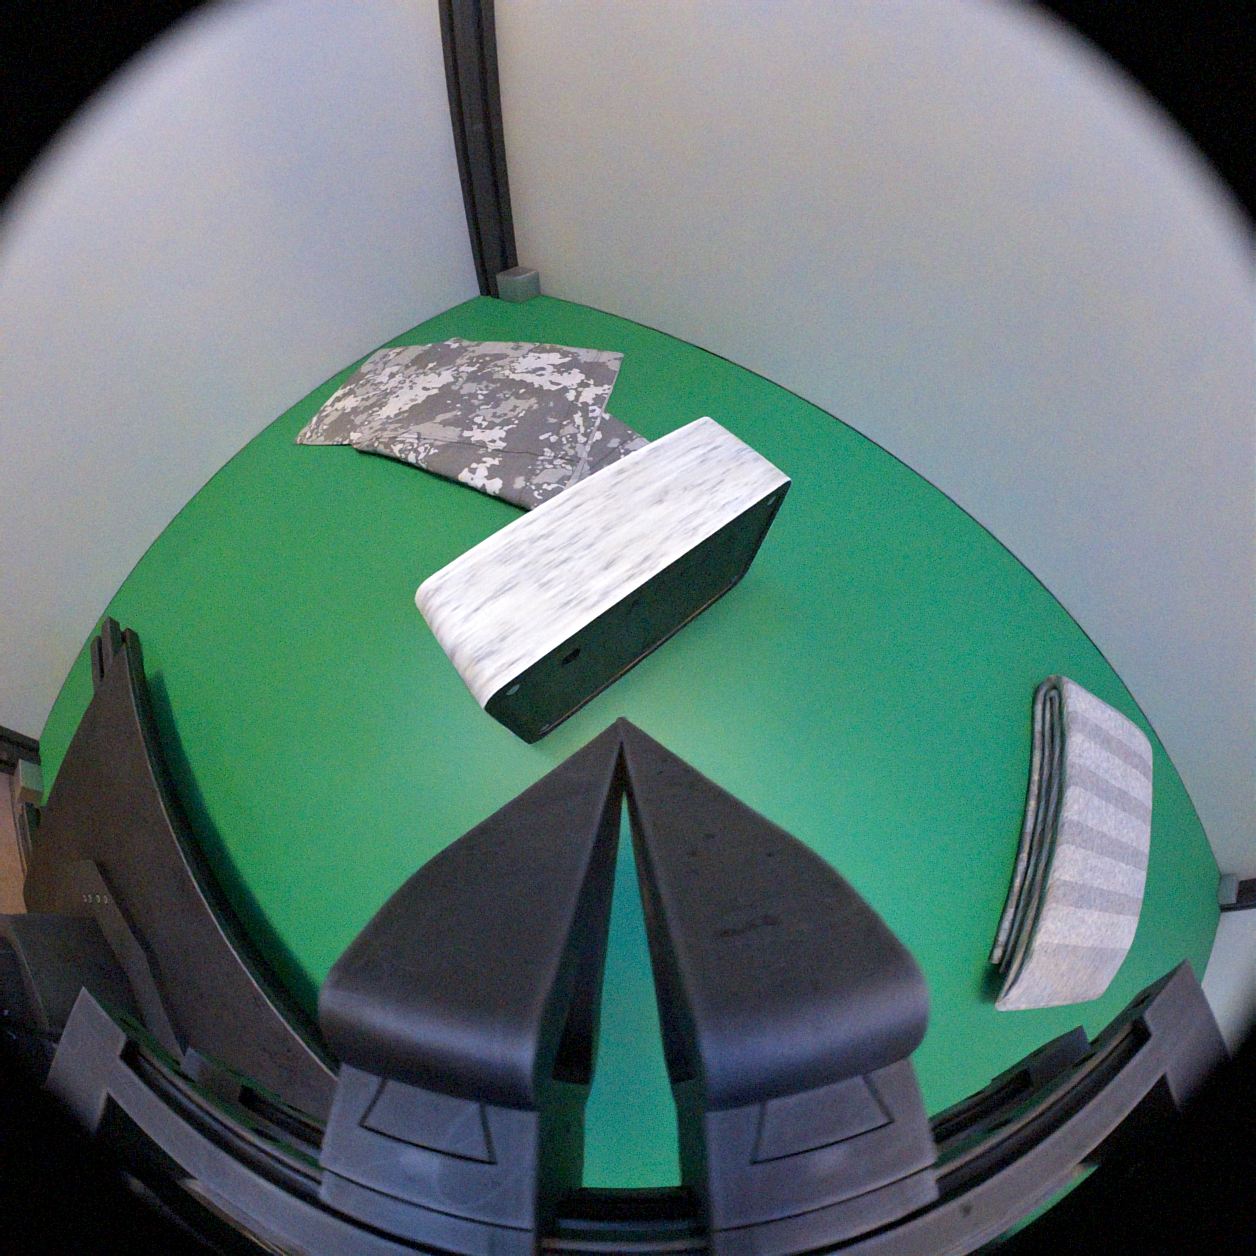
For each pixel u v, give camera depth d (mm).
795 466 281
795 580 239
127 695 145
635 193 241
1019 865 154
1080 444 157
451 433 273
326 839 169
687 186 214
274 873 156
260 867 156
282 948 137
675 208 237
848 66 66
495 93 172
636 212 258
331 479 273
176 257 115
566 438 278
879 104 82
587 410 293
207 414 243
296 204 169
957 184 99
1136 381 92
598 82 146
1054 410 160
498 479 251
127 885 95
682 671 214
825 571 242
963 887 158
